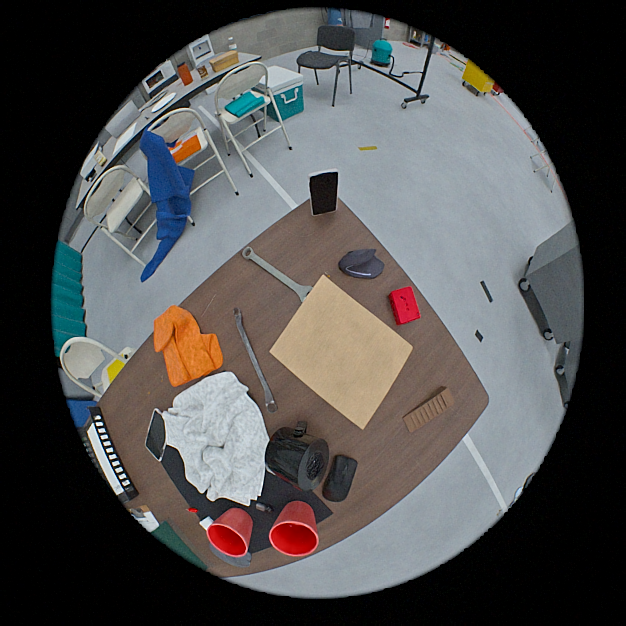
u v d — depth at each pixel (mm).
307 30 2011
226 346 470
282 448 321
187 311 475
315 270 505
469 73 1717
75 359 515
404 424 414
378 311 476
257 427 418
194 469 374
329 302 478
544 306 977
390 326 467
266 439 411
